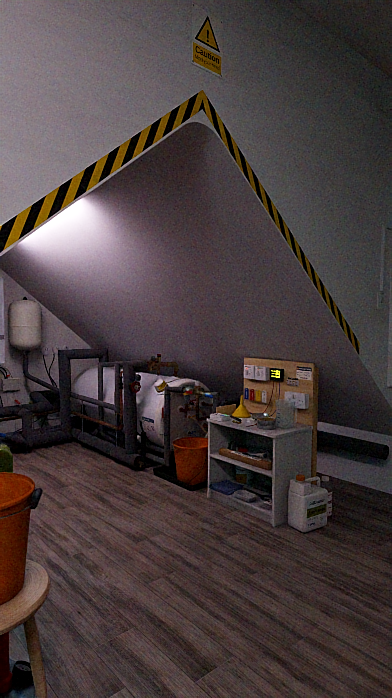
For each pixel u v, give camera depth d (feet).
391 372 8.255
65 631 5.224
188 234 7.208
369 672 4.641
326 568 6.605
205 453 9.777
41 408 13.226
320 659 4.816
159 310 10.179
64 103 4.063
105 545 7.241
